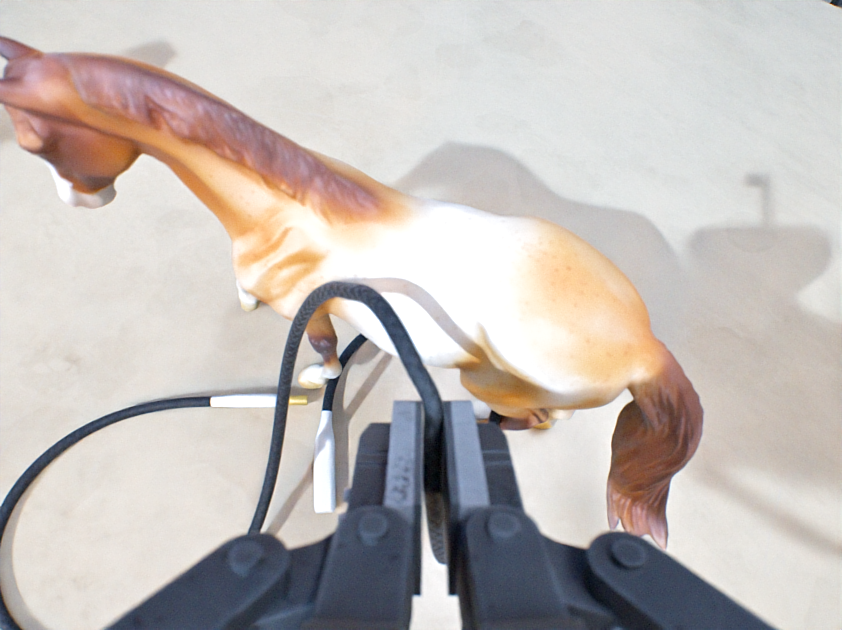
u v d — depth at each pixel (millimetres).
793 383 294
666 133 369
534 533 87
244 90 324
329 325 201
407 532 87
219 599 74
